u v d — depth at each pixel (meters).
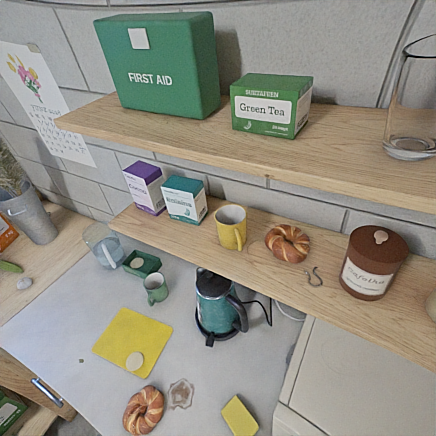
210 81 0.525
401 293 0.573
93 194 1.323
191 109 0.533
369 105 0.505
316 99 0.543
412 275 0.602
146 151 0.913
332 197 0.659
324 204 0.683
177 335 0.981
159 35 0.473
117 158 1.027
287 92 0.406
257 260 0.668
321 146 0.422
